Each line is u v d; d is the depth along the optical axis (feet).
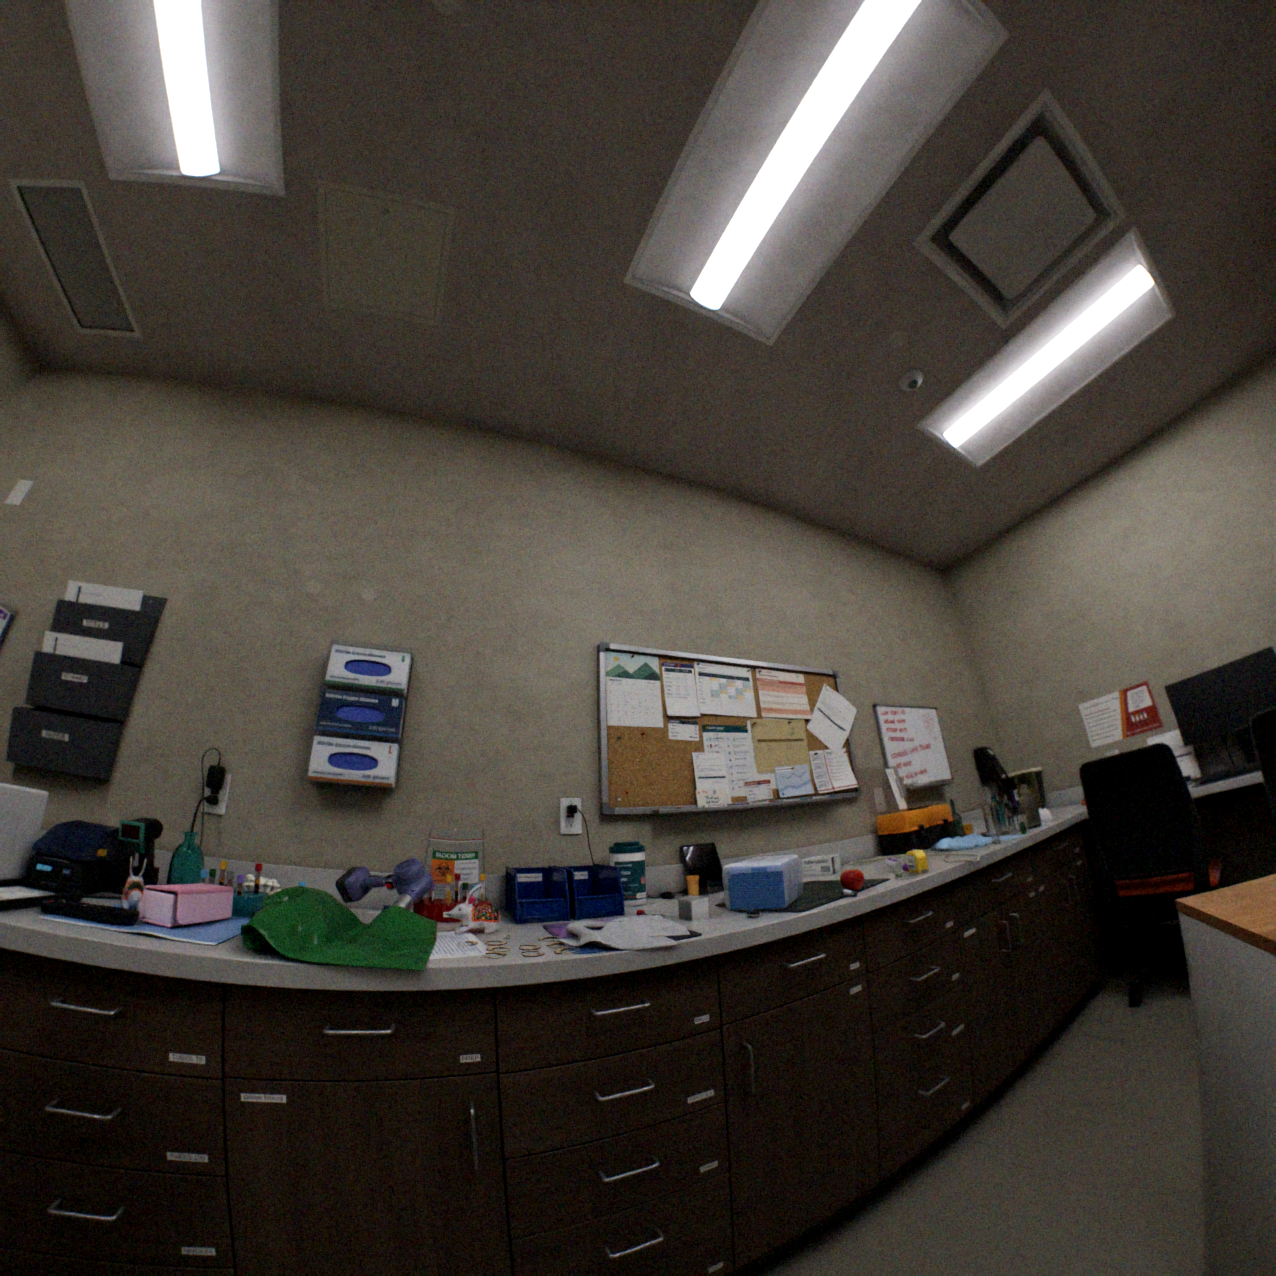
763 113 2.872
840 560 8.438
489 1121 1.702
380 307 4.256
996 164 3.027
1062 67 1.926
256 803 3.276
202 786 3.098
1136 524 6.223
